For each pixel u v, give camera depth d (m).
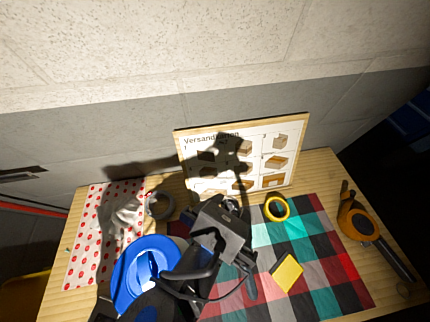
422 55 0.392
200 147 0.478
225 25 0.261
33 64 0.260
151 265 0.342
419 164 1.623
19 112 0.327
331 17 0.280
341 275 0.497
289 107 0.470
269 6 0.249
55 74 0.277
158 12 0.231
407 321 1.004
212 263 0.144
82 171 0.565
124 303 0.291
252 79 0.361
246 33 0.277
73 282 0.485
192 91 0.360
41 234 0.875
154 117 0.407
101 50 0.259
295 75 0.374
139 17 0.232
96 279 0.489
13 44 0.234
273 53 0.317
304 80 0.392
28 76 0.272
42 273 0.687
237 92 0.386
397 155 1.373
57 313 0.449
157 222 0.579
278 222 0.579
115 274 0.314
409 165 1.574
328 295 0.471
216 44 0.283
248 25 0.267
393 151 1.509
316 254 0.526
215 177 0.555
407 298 0.467
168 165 0.646
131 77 0.308
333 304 0.460
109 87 0.316
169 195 0.588
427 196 1.442
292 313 0.449
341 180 0.671
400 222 1.322
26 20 0.214
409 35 0.338
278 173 0.599
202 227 0.186
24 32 0.223
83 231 0.562
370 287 0.482
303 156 0.736
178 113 0.410
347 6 0.270
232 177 0.569
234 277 0.493
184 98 0.374
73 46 0.248
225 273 0.498
